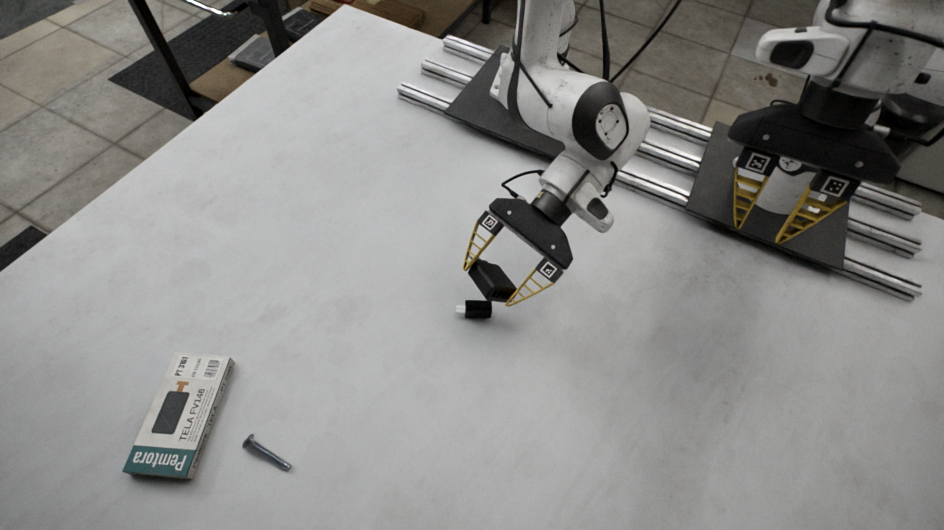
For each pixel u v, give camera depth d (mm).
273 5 1405
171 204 943
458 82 1175
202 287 848
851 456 752
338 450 715
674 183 1048
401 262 899
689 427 762
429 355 803
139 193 953
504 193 1006
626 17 2950
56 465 685
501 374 792
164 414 706
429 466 709
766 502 709
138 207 935
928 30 398
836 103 455
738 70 2715
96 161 2096
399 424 740
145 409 732
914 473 743
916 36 393
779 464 739
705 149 1111
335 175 1007
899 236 963
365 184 998
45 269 851
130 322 806
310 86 1155
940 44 389
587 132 644
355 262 894
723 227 984
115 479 679
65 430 710
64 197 1983
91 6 2703
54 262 860
